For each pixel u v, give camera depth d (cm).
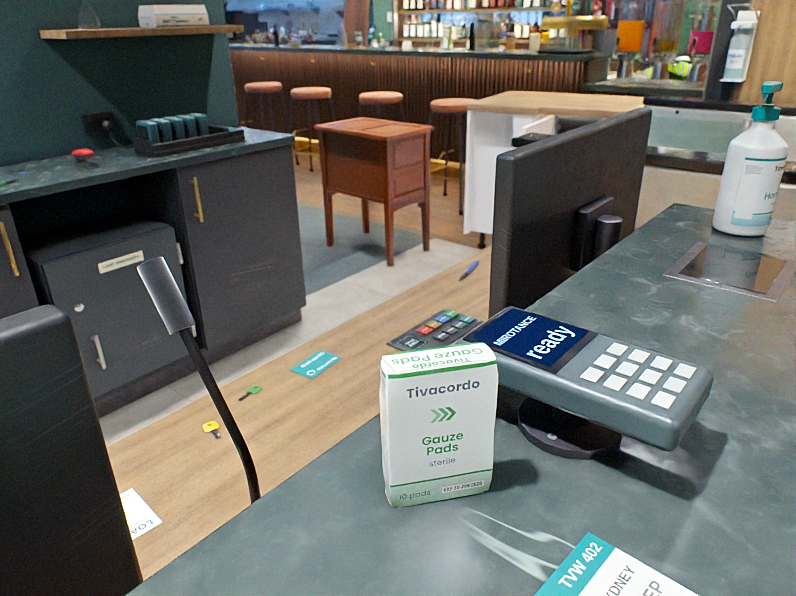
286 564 35.6
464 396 36.8
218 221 236.7
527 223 80.2
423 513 39.0
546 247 86.9
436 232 408.4
